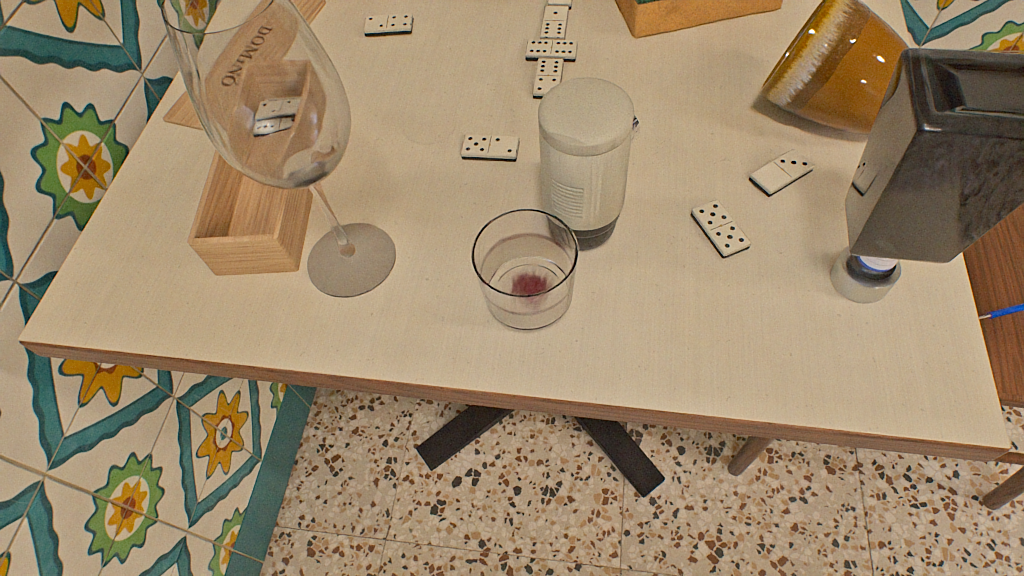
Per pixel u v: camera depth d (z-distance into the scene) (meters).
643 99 0.579
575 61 0.609
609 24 0.636
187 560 0.888
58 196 0.635
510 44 0.630
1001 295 0.776
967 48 1.062
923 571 1.032
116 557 0.751
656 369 0.444
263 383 1.058
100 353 0.485
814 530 1.074
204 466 0.911
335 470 1.181
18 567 0.620
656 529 1.091
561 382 0.444
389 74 0.619
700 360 0.445
